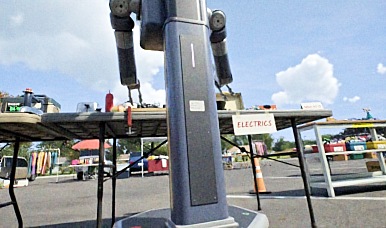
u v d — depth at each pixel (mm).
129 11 914
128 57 1008
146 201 2780
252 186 3578
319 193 2473
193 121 632
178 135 614
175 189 585
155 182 6069
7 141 1620
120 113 1155
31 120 1076
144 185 5305
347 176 2645
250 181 4446
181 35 701
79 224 1803
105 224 1743
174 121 628
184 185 578
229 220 584
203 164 606
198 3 783
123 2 890
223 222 578
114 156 1723
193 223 557
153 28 831
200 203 574
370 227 1243
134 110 1177
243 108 2041
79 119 1104
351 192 2392
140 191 4013
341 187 2798
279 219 1538
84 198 3541
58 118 1084
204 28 741
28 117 1068
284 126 1825
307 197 1320
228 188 3537
